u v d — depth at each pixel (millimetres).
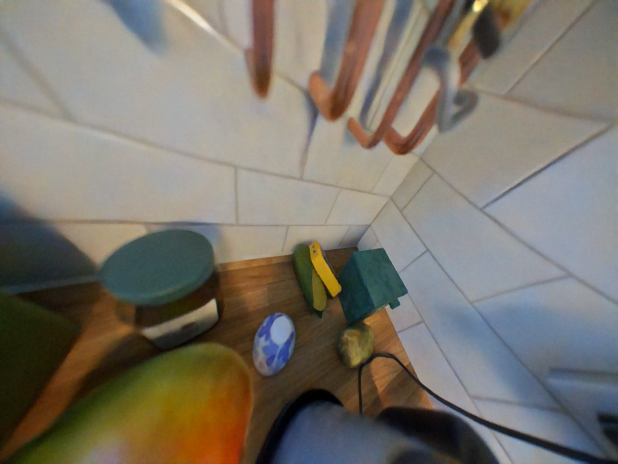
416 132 204
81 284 240
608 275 213
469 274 289
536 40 249
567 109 229
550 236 233
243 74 157
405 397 336
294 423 202
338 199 338
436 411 182
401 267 397
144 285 151
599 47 221
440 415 176
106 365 212
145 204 203
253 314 288
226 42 144
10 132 152
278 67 163
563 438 244
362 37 114
